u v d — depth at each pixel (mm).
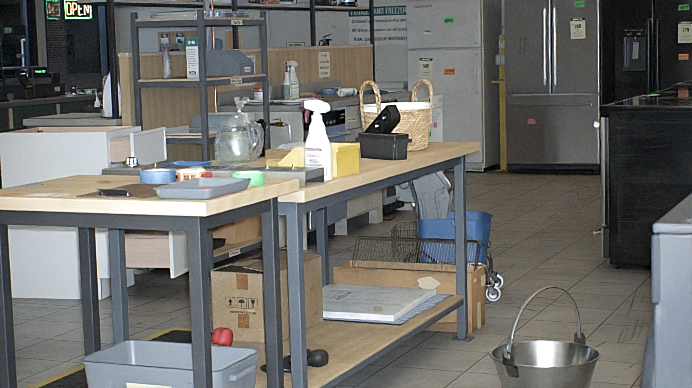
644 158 7116
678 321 2260
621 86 11898
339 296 5519
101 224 3611
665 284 2261
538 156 12262
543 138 12222
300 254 4075
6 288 3779
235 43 8715
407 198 6534
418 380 5016
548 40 12093
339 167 4327
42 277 6850
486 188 11265
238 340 4868
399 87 12947
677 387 2274
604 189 7229
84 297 4191
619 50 11866
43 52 13575
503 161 12756
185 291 6947
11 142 6798
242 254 8109
